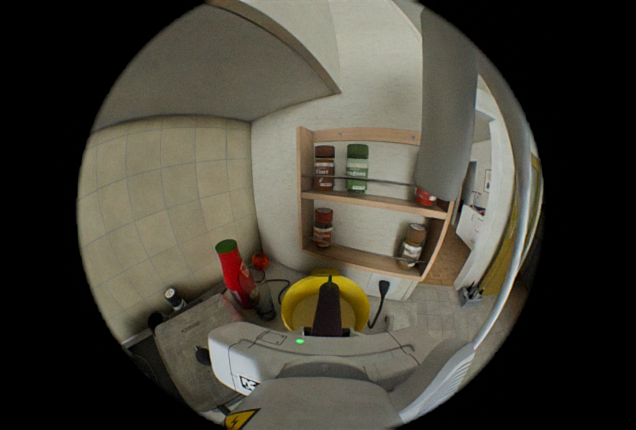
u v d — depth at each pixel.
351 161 0.269
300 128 0.239
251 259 0.477
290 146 0.331
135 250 0.109
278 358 0.054
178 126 0.173
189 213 0.257
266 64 0.114
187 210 0.251
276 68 0.129
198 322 0.137
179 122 0.171
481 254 0.576
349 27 0.110
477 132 0.802
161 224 0.184
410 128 0.184
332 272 0.305
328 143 0.281
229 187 0.361
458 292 0.749
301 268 0.446
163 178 0.178
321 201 0.333
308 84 0.188
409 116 0.175
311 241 0.360
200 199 0.282
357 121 0.233
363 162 0.257
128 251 0.088
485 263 0.524
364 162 0.256
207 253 0.311
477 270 0.603
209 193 0.305
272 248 0.496
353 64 0.177
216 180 0.318
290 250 0.445
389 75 0.154
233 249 0.243
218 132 0.282
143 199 0.135
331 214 0.293
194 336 0.103
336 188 0.304
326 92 0.220
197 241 0.282
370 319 0.251
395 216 0.252
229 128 0.309
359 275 0.337
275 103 0.266
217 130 0.277
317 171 0.263
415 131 0.176
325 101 0.248
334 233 0.340
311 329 0.131
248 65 0.107
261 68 0.122
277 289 0.368
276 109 0.304
